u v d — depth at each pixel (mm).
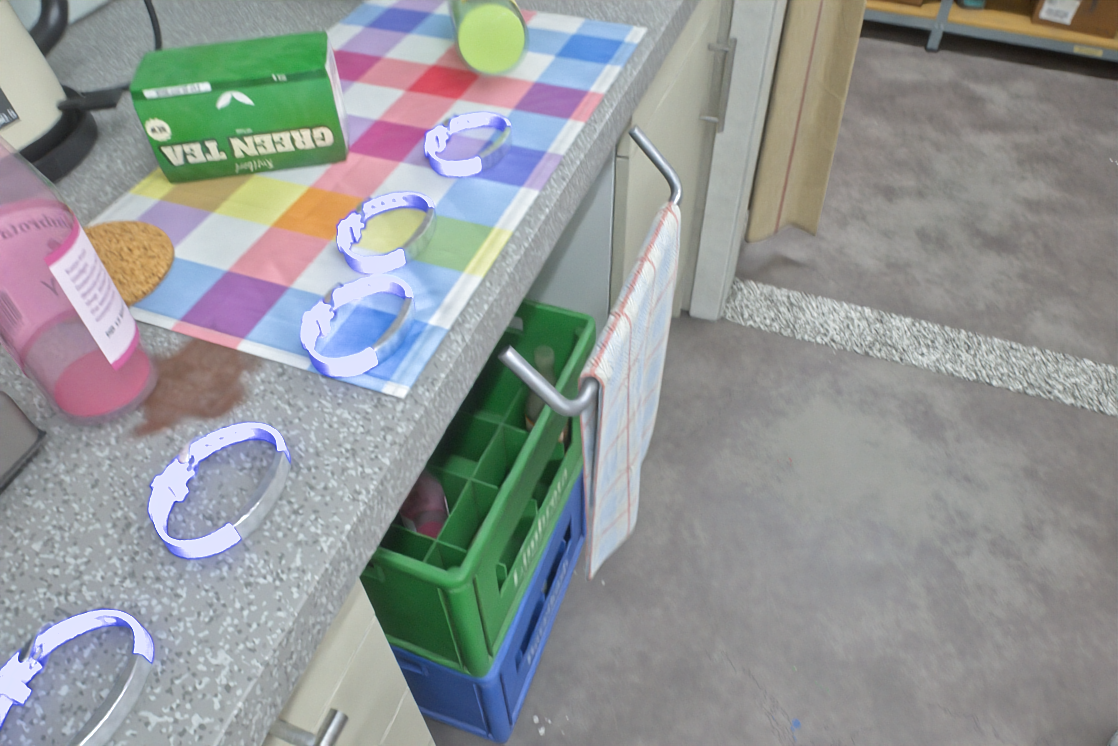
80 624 342
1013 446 1514
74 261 368
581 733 1170
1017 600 1299
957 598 1304
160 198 571
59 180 593
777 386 1627
